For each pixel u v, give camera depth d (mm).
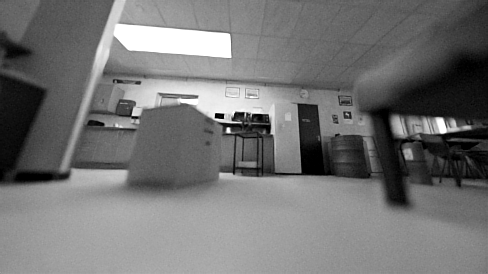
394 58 739
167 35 2572
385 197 795
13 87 1116
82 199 704
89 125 2940
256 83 3927
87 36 1485
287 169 2818
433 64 530
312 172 3497
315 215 586
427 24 2242
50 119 1257
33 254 298
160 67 3488
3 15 1318
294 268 283
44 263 274
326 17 2186
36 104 1246
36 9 1521
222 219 514
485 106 764
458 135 1726
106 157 2708
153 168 1186
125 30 2500
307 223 503
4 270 254
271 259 307
